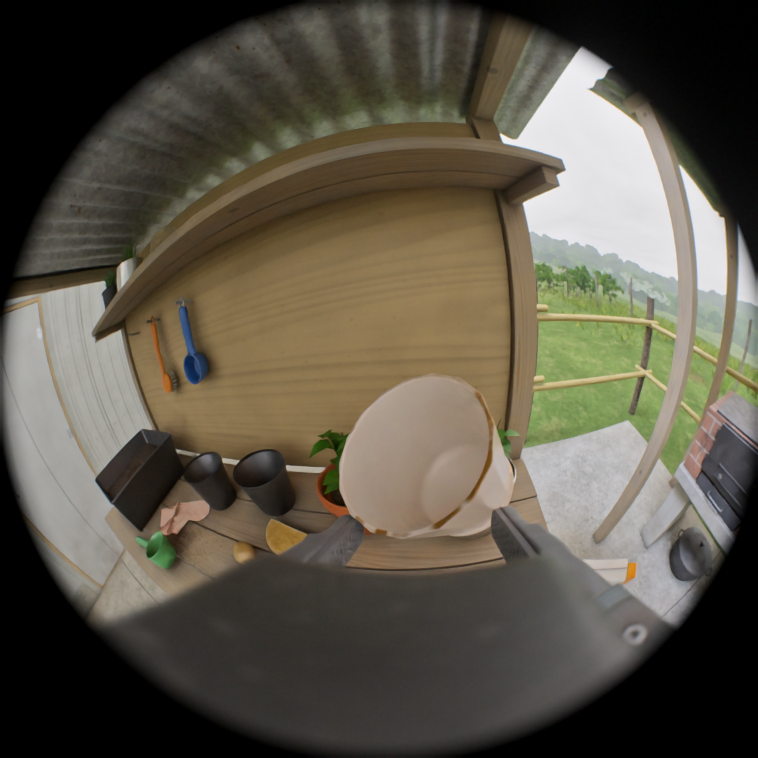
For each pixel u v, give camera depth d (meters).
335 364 0.480
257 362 0.496
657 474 0.768
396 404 0.158
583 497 1.046
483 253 0.369
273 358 0.489
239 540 0.375
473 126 0.243
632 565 0.057
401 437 0.171
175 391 0.570
